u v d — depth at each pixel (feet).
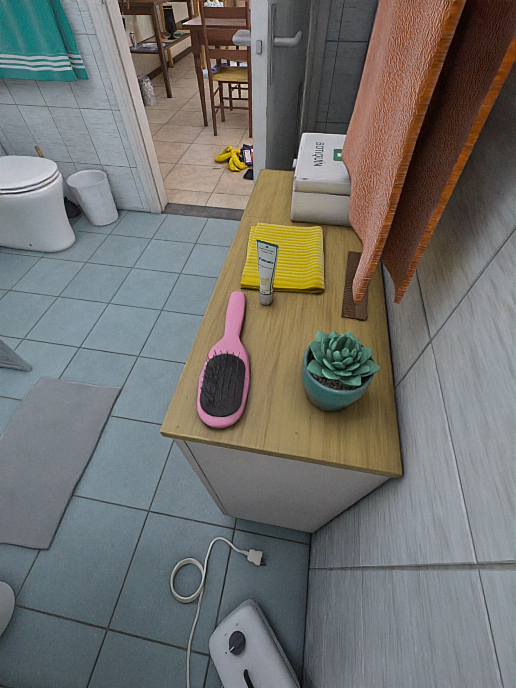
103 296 5.428
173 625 2.803
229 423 1.192
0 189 4.922
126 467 3.652
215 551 3.142
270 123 2.757
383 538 1.246
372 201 1.160
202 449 1.374
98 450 3.776
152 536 3.225
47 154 6.451
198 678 2.600
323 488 1.548
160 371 4.469
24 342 4.809
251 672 2.115
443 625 0.775
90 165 6.476
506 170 0.777
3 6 4.473
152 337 4.857
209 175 8.245
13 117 5.973
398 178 0.752
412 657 0.900
